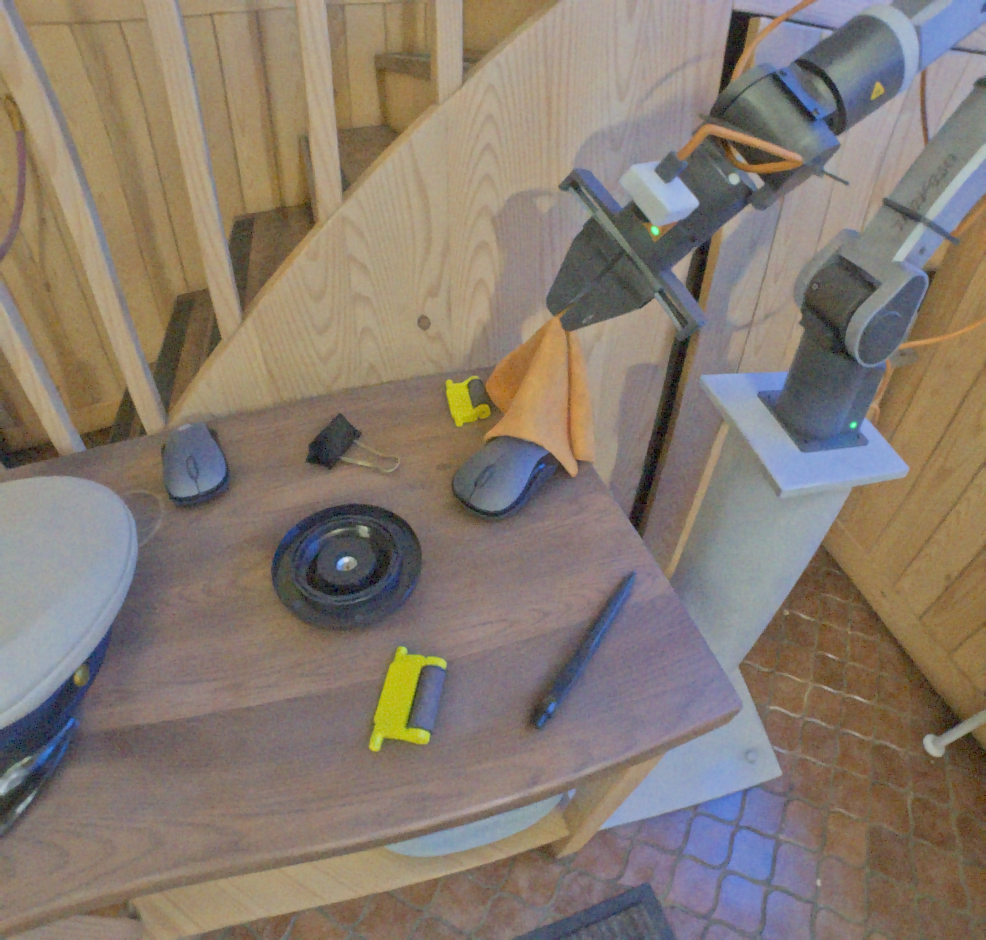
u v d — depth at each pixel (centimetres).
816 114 26.3
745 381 53.8
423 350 60.3
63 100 95.7
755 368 76.6
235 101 109.5
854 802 77.7
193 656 34.1
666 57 45.3
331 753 30.0
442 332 59.6
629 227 36.2
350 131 118.6
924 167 33.7
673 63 45.8
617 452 81.8
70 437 52.2
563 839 67.6
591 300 41.9
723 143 32.4
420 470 48.0
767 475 44.4
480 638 36.3
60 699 27.0
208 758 29.0
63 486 34.6
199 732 30.2
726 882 70.5
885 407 97.5
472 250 54.3
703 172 31.4
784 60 46.1
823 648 101.8
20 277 115.1
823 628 105.4
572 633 36.6
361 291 53.4
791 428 47.6
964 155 31.2
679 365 97.2
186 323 122.7
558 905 69.6
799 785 81.3
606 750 30.5
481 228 53.0
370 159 92.1
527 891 71.4
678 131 51.2
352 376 59.5
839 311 39.2
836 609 108.8
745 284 65.5
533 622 37.2
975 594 81.9
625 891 70.8
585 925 67.0
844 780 80.9
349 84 116.0
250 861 24.8
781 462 44.7
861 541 110.0
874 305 36.1
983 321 36.8
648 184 28.4
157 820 25.8
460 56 41.3
